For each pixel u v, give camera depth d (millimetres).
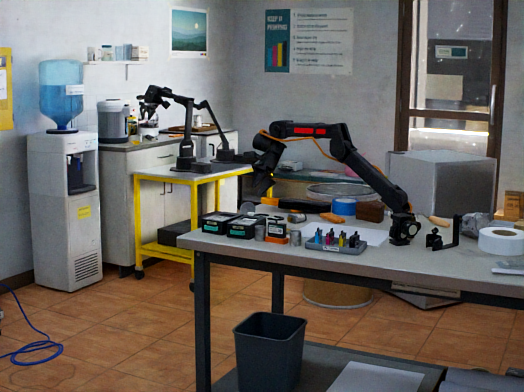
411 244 2072
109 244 4196
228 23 5946
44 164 3780
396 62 5423
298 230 2055
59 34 4050
